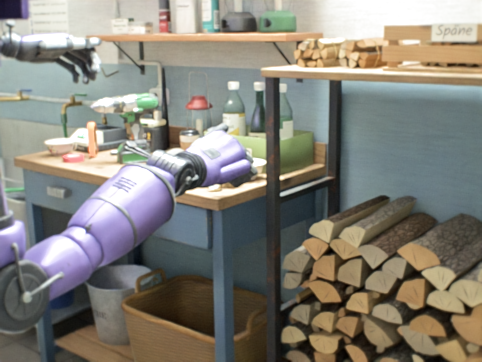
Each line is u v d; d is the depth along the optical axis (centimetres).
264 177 194.2
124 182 125.6
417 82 146.4
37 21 297.1
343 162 207.4
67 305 275.9
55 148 228.8
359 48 167.5
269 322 190.3
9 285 99.6
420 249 155.4
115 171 205.9
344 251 170.9
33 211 235.5
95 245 116.5
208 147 153.6
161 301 239.9
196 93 242.5
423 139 188.6
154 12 248.5
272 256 184.8
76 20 279.3
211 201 173.0
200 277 244.8
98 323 245.7
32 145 312.9
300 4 206.5
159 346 213.9
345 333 179.9
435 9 179.2
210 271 255.7
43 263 107.8
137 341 221.0
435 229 166.7
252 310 230.4
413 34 150.3
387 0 187.7
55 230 256.1
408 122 190.6
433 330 156.9
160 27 232.3
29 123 311.0
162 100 240.1
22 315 101.8
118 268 260.8
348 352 185.4
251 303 230.4
